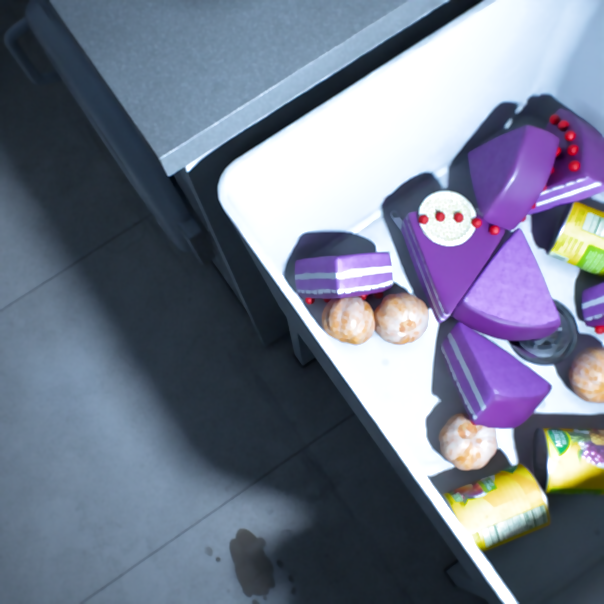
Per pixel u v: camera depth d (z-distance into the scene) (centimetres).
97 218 164.2
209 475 148.2
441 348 95.4
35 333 158.0
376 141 84.2
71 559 145.5
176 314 157.4
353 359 97.0
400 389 95.7
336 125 75.8
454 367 91.6
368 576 141.6
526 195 90.6
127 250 161.8
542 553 89.6
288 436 149.4
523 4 78.2
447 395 95.1
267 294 124.0
